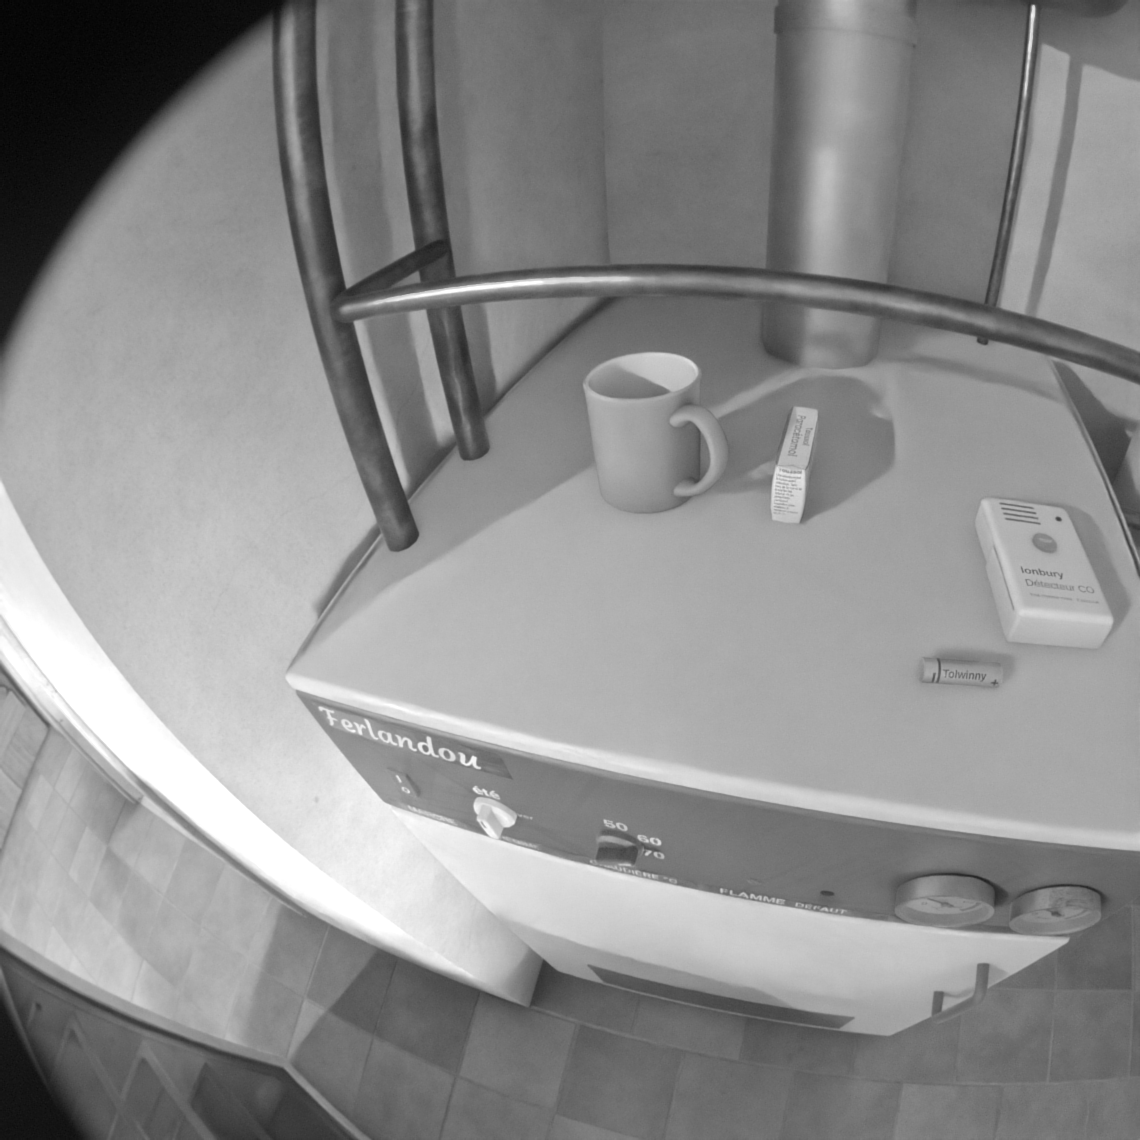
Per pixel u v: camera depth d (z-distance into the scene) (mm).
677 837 387
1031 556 391
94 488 188
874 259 521
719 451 388
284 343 315
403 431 497
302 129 168
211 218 192
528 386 582
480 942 817
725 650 371
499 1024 997
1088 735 340
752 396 564
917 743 336
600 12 464
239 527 327
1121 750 334
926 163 624
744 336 662
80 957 808
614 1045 995
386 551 423
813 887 414
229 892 1066
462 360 425
